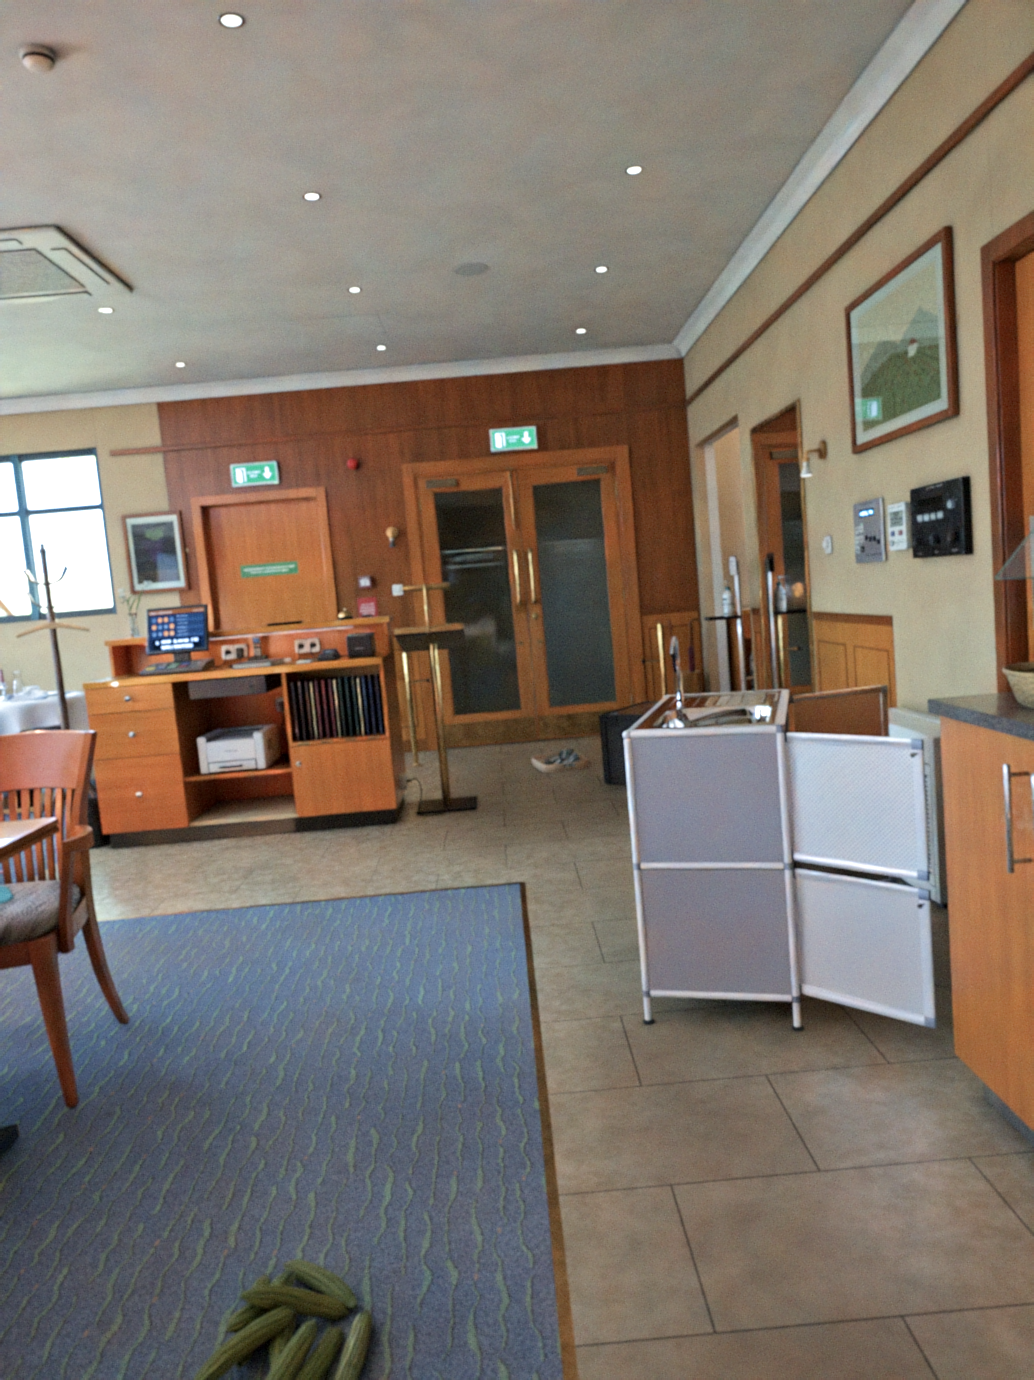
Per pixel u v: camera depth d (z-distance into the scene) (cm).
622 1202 194.1
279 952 353.7
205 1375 152.8
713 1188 196.0
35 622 781.8
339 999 306.6
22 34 299.6
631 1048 257.9
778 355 530.3
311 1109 240.6
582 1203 194.8
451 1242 186.5
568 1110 230.0
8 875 292.2
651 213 489.8
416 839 503.6
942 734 212.3
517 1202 196.9
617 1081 241.4
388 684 550.0
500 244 515.1
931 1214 182.7
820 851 250.9
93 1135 237.1
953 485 338.5
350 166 408.7
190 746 551.4
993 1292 162.2
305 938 366.3
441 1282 175.8
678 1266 174.7
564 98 367.3
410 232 487.5
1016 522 312.0
